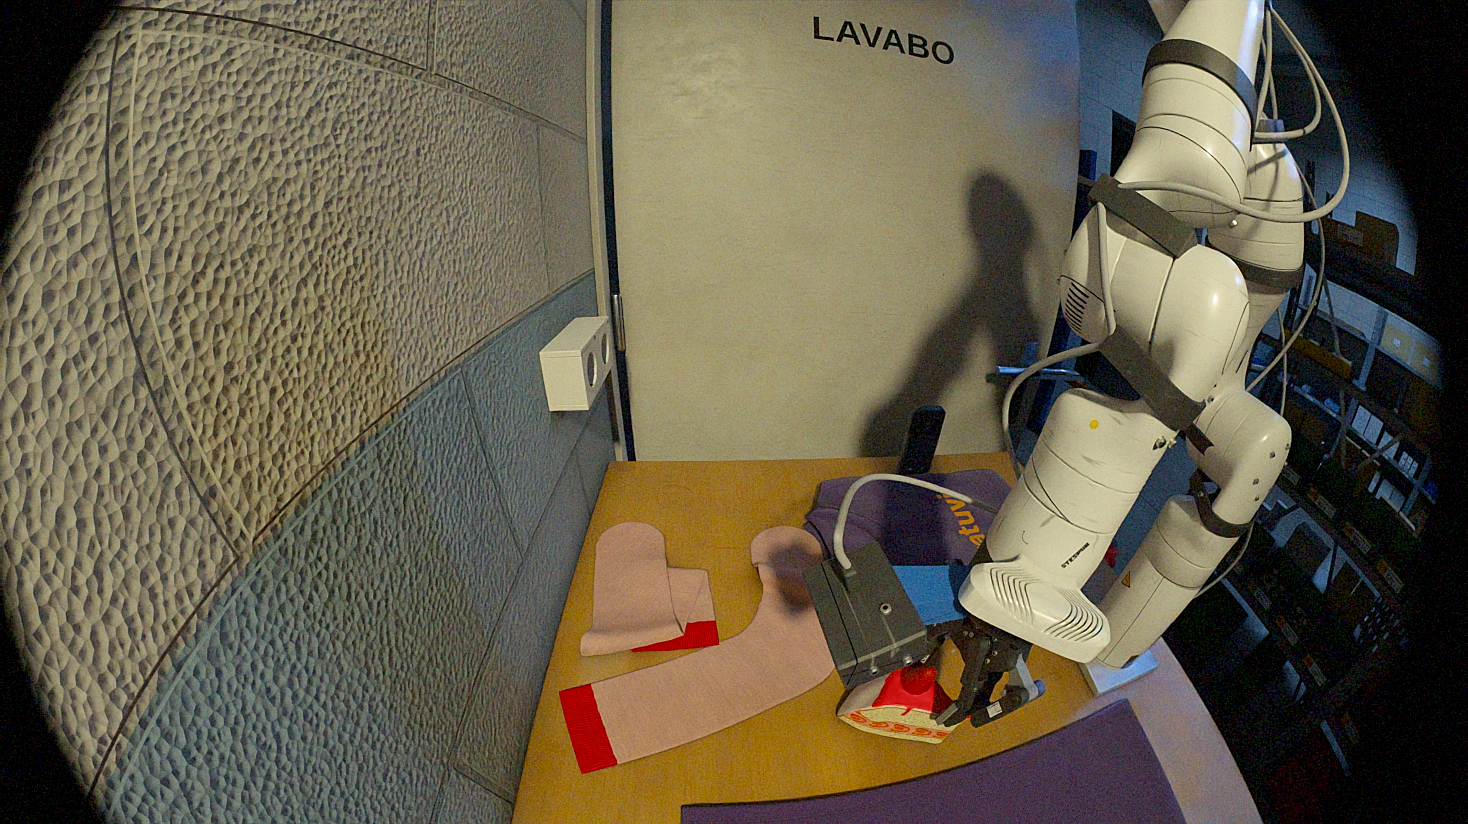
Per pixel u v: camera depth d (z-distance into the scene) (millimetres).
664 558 515
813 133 572
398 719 155
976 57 474
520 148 320
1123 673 282
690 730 325
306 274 122
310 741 93
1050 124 517
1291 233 82
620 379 2433
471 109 227
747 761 298
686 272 688
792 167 601
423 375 222
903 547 486
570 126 442
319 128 106
